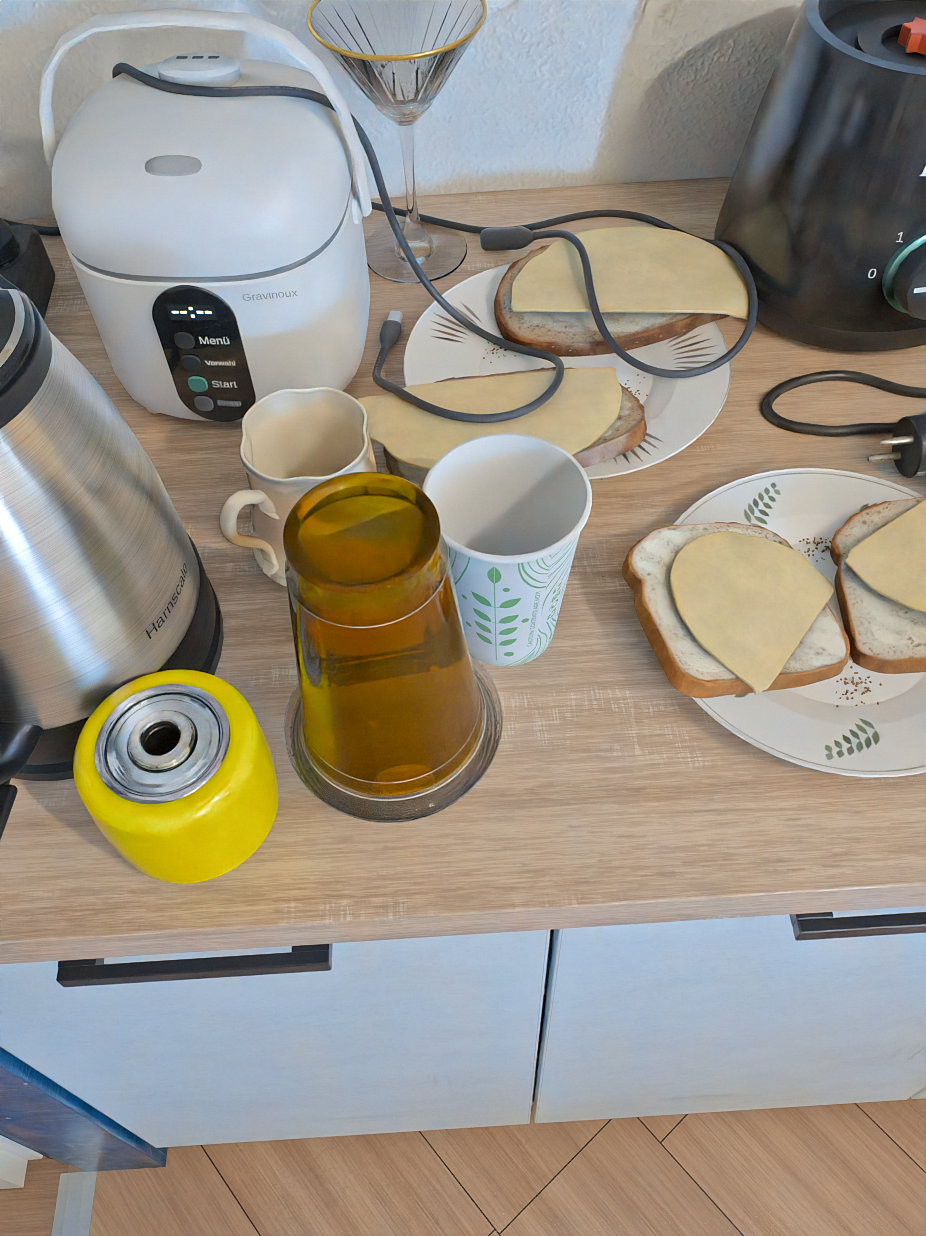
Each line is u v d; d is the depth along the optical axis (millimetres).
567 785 531
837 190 627
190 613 536
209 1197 1156
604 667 570
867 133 601
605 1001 763
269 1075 890
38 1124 961
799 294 679
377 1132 1119
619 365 699
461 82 762
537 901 497
